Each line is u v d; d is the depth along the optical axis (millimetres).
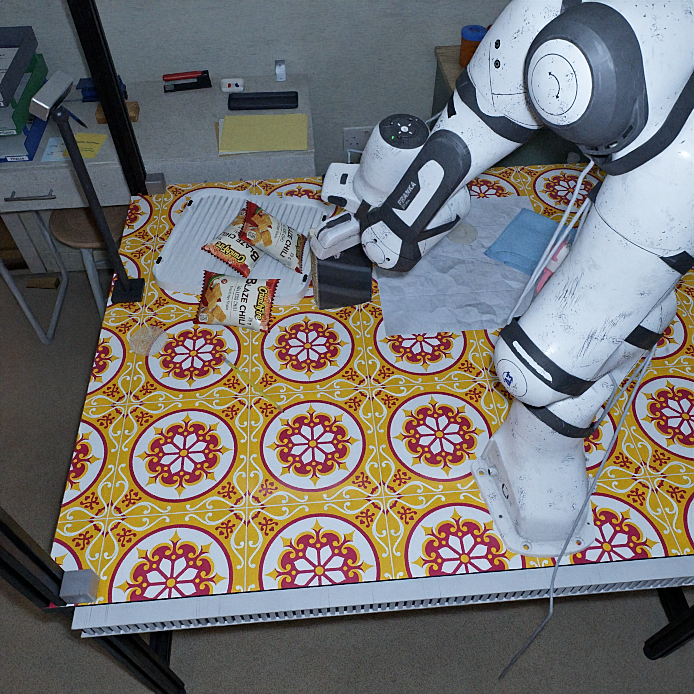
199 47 1833
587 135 525
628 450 1043
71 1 1151
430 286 1290
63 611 903
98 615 882
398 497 991
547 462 898
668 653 1491
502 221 1421
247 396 1117
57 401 2040
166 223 1423
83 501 989
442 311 1245
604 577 912
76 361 2145
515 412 891
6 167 1604
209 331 1215
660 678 1513
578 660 1539
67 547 942
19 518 1783
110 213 1942
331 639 1573
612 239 599
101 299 2055
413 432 1067
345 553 934
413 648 1558
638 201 558
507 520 955
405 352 1179
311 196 1484
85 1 1152
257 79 1884
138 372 1152
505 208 1451
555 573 906
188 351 1183
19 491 1836
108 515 974
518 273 1313
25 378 2100
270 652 1554
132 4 1727
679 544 940
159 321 1232
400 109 2042
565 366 686
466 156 699
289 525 962
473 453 1041
